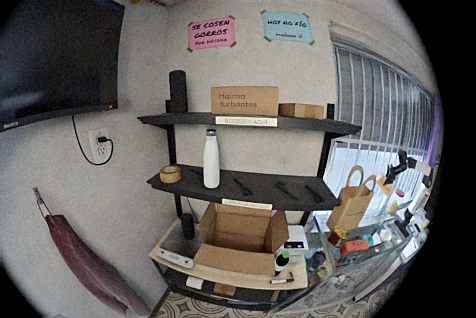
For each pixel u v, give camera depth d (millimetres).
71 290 154
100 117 430
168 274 759
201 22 638
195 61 719
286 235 464
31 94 132
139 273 569
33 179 181
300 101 600
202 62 709
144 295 549
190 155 881
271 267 392
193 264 586
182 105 554
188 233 726
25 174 155
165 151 879
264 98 435
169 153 860
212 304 735
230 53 650
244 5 534
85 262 240
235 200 522
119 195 530
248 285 456
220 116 460
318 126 361
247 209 754
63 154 294
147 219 708
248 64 638
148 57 625
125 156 569
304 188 538
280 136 680
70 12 140
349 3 234
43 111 175
